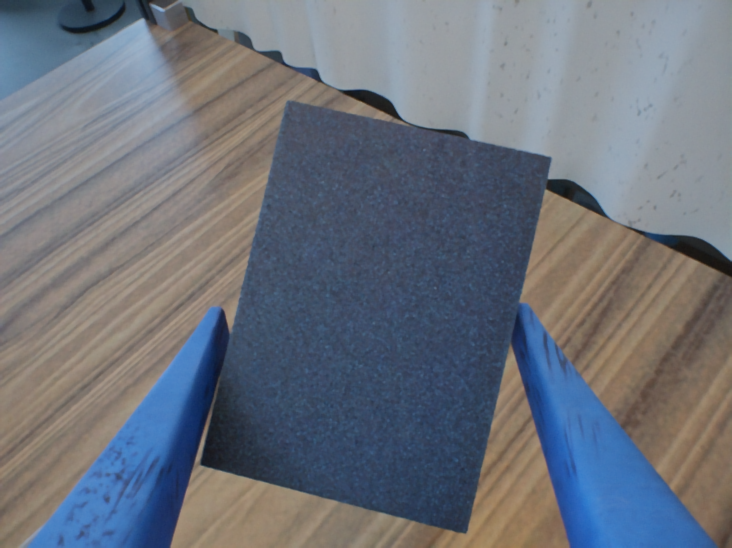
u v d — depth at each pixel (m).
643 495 0.102
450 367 0.139
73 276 0.582
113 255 0.593
